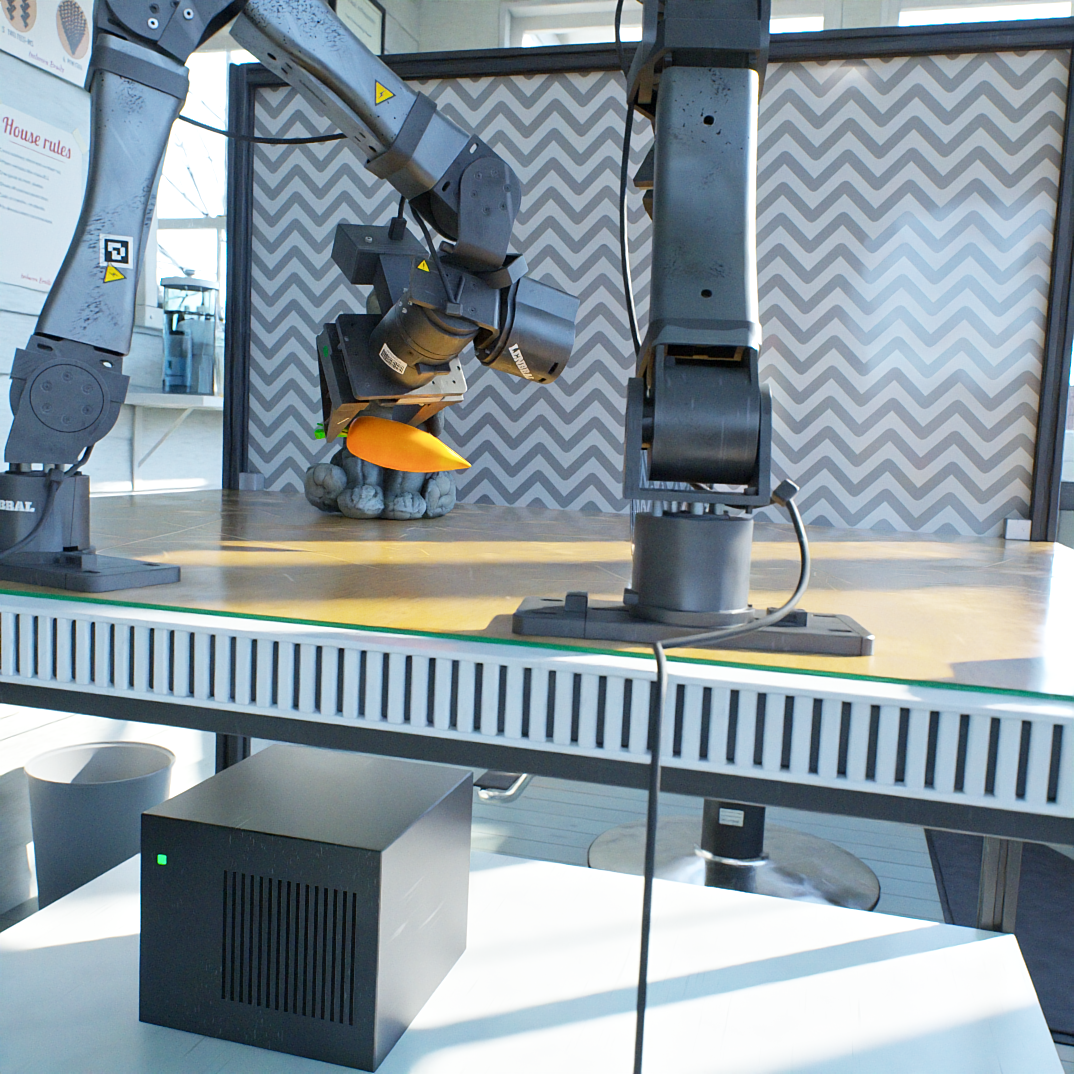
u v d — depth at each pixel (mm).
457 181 779
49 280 1823
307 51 720
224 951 1065
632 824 2343
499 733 530
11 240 1735
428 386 878
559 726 516
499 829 2315
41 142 1783
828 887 2031
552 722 520
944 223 1397
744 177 632
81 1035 1072
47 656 595
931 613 707
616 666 511
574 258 1533
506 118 1544
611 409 1536
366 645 539
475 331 806
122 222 678
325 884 1028
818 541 1220
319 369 899
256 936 1054
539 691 517
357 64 735
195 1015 1081
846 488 1457
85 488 701
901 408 1430
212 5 681
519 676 520
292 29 714
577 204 1526
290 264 1655
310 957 1039
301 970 1043
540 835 2291
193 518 1150
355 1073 1030
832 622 587
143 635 576
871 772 481
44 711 1889
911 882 2130
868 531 1408
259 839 1044
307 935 1037
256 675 563
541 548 1005
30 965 1204
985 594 817
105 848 1730
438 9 3253
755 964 1283
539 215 1542
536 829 2325
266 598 644
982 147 1377
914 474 1432
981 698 478
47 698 645
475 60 1526
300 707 554
